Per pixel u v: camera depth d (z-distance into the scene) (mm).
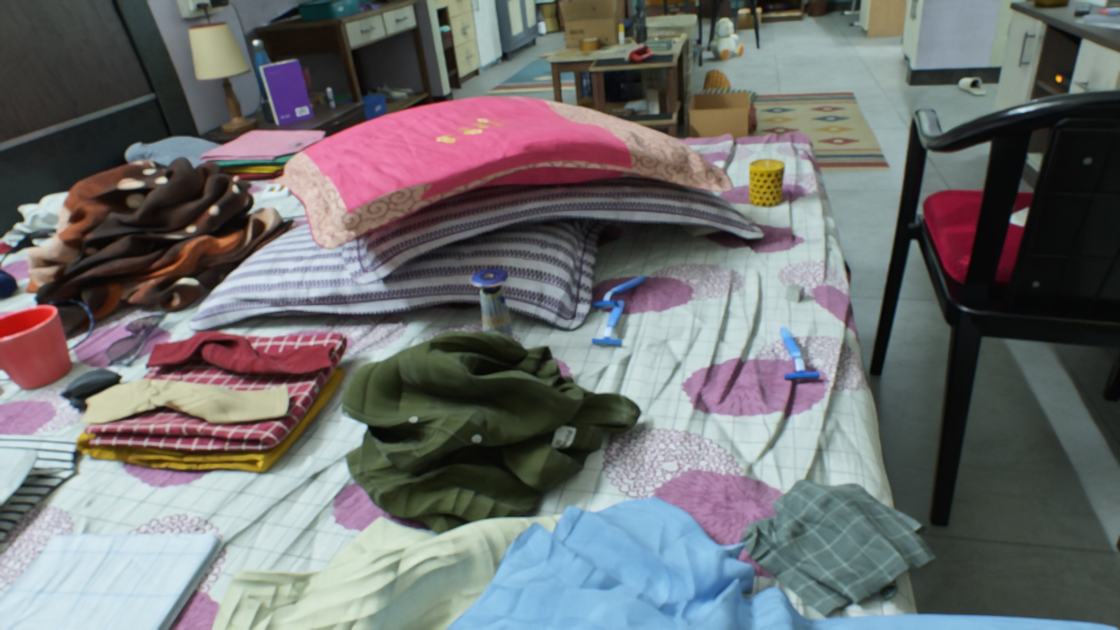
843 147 3167
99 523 737
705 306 1023
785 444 748
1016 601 1088
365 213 866
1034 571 1132
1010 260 1100
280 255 1148
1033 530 1205
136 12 1990
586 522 606
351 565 579
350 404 712
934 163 2885
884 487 699
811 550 596
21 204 1684
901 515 632
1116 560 1132
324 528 702
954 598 1105
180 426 792
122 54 1955
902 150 3068
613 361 922
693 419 800
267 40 3716
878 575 572
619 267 1168
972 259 1059
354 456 790
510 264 1009
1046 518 1225
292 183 1030
